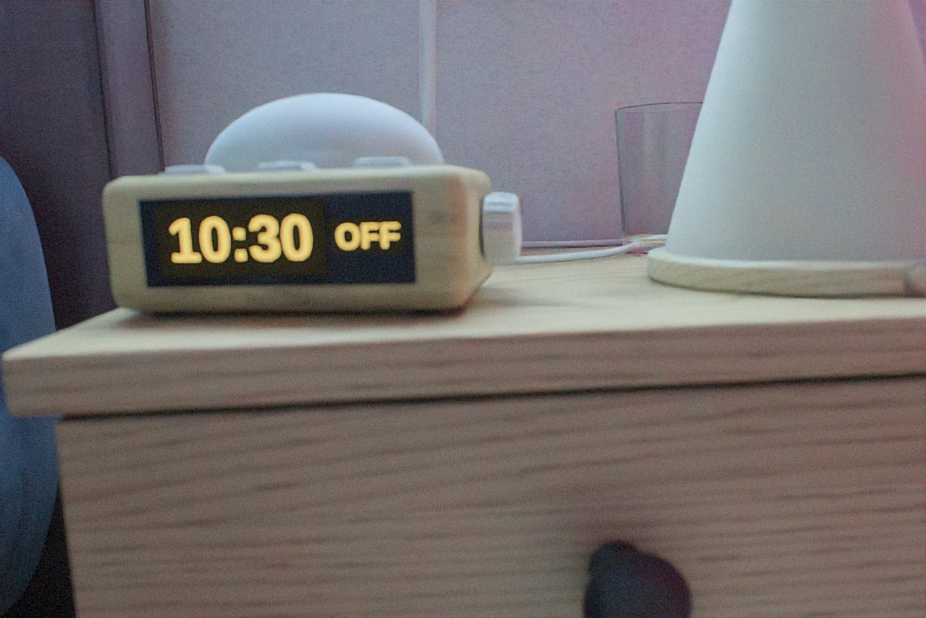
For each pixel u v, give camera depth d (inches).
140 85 19.03
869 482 10.02
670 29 22.19
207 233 10.35
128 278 10.70
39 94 16.92
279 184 10.20
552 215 22.80
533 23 21.92
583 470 9.74
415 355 9.05
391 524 9.68
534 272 15.28
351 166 10.29
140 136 18.86
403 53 21.81
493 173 22.49
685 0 22.09
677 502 9.89
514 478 9.70
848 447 9.93
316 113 11.33
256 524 9.57
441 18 21.73
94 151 17.29
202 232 10.36
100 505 9.40
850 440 9.92
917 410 9.91
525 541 9.84
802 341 9.34
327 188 10.09
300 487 9.53
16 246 14.53
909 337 9.42
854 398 9.83
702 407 9.72
